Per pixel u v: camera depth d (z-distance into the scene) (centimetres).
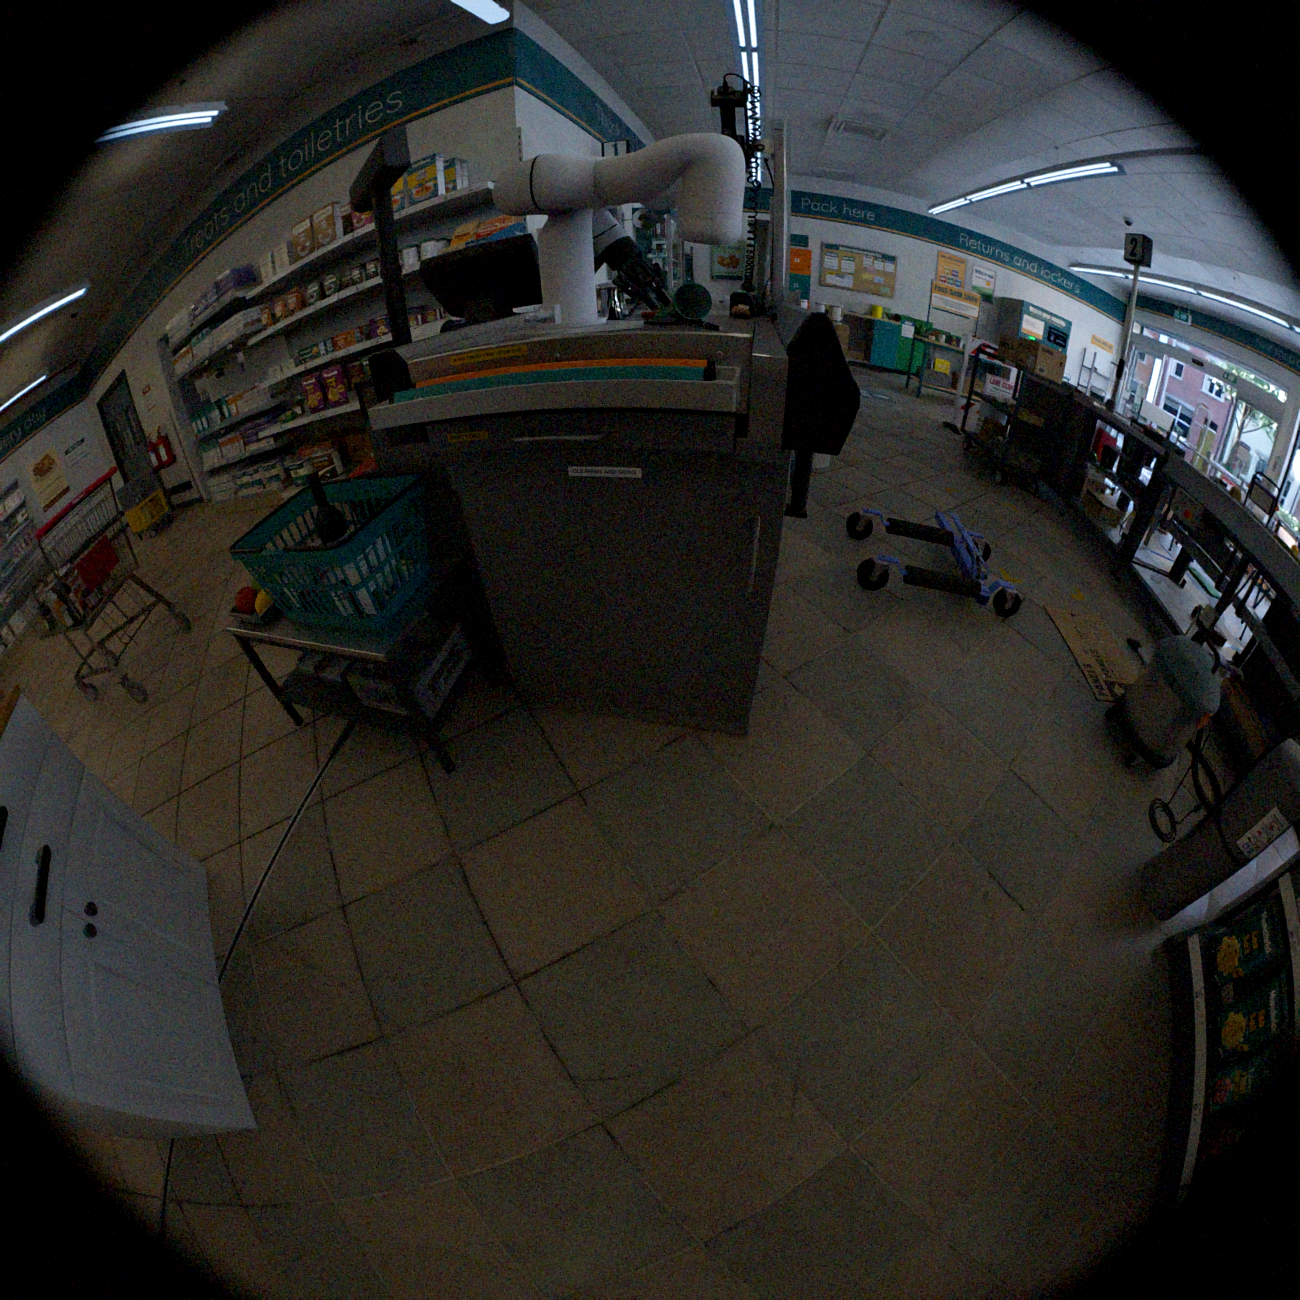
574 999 75.3
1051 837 88.2
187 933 62.7
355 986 72.3
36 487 196.7
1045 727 113.4
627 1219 41.6
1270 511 61.3
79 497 81.2
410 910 86.8
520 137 126.6
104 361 198.9
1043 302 412.7
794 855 95.7
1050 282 379.8
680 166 36.0
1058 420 216.4
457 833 101.3
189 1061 36.9
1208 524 105.6
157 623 178.2
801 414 50.5
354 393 221.9
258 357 223.2
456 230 152.4
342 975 73.5
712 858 96.6
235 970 67.5
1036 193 191.4
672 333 45.1
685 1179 48.1
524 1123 56.1
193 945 62.9
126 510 276.1
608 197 43.5
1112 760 100.7
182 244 132.1
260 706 130.2
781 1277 28.4
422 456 62.4
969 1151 40.6
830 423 50.3
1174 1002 40.9
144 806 95.4
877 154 263.7
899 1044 62.7
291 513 90.8
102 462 314.3
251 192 119.9
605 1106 59.6
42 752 35.0
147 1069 24.6
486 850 98.5
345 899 86.8
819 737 118.0
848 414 48.8
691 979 78.0
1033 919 74.6
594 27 87.7
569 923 86.8
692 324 76.2
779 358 44.6
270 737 120.5
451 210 154.4
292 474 246.5
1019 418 218.9
